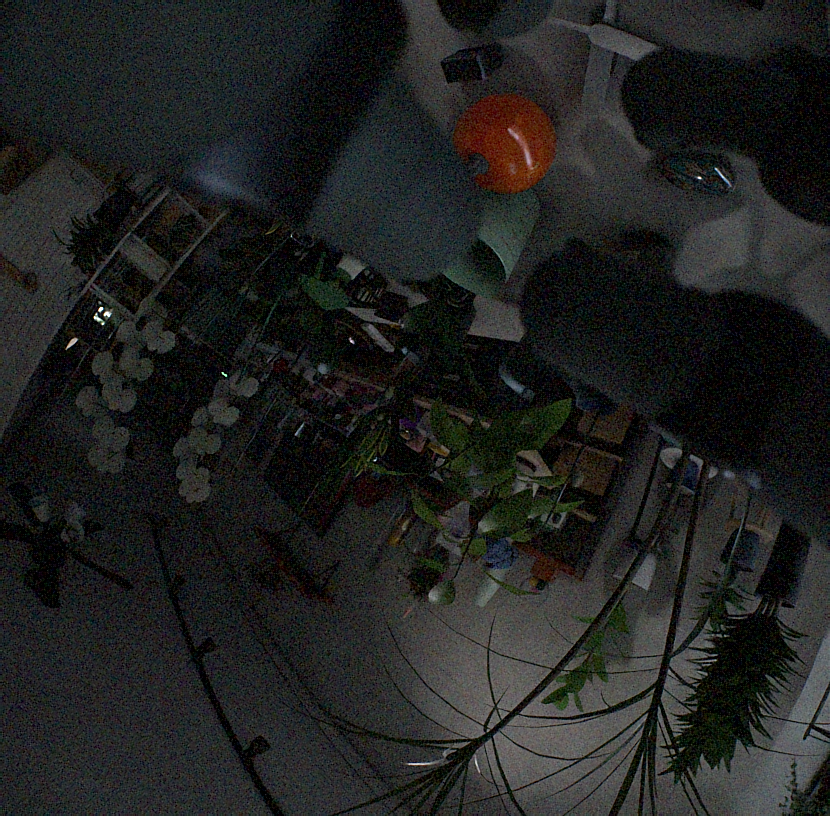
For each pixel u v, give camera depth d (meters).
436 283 0.615
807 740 0.799
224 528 4.021
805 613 1.048
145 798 0.770
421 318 0.662
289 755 1.561
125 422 5.595
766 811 0.688
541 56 0.276
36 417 3.034
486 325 0.879
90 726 0.914
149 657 1.632
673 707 1.217
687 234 0.366
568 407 0.508
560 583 1.918
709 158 0.256
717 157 0.259
